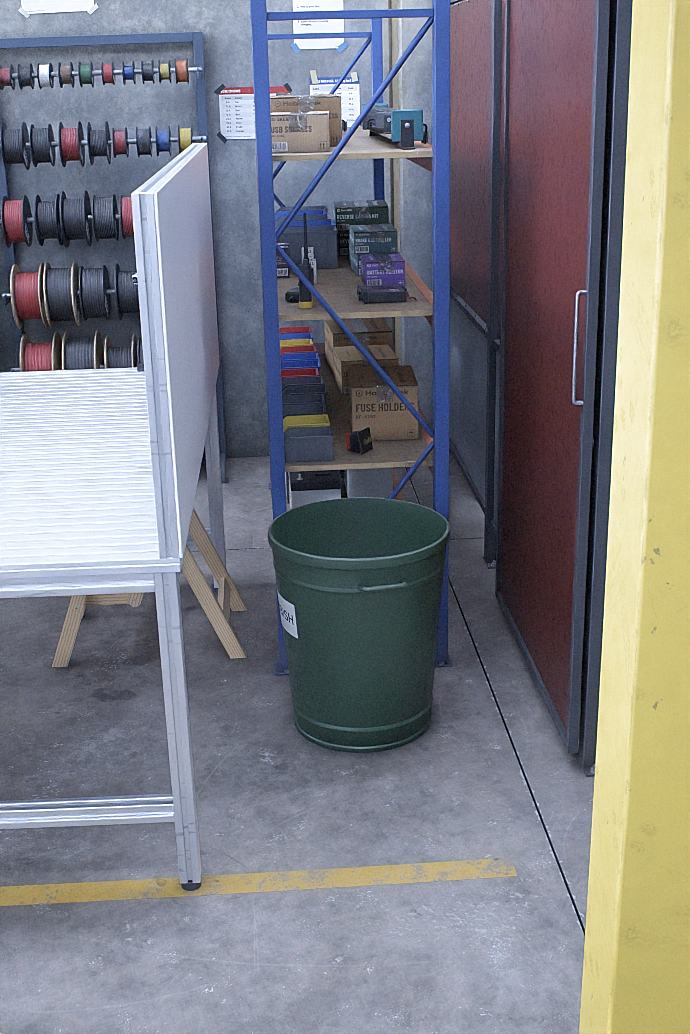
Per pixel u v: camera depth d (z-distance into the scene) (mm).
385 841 2864
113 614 4114
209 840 2884
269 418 3418
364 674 3143
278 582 3205
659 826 825
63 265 5408
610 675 836
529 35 3209
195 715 3452
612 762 840
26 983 2432
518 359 3563
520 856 2795
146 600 4218
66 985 2425
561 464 3095
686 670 786
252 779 3131
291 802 3028
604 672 852
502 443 3860
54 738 3347
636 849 830
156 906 2656
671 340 712
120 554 2455
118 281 5172
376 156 3249
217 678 3661
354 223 4396
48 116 5193
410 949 2505
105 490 2837
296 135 3283
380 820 2945
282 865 2786
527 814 2952
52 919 2620
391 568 3033
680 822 825
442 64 3132
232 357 5596
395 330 5620
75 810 2621
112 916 2626
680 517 750
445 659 3705
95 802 2648
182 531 2445
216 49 5148
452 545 4634
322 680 3182
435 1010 2338
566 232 2929
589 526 3051
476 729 3341
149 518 2650
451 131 4909
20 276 5166
